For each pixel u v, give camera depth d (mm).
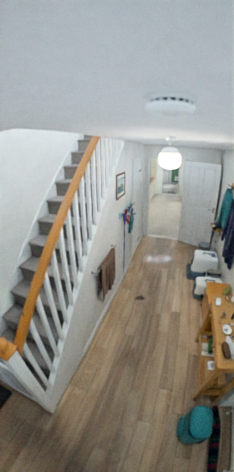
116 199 2493
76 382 1624
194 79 268
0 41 129
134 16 116
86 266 1833
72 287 1870
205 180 3847
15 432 1001
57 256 2090
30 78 255
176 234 5111
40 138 2107
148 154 4269
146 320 2481
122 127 1064
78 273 1796
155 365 1822
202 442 938
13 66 197
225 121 606
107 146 2036
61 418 1228
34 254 2208
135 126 1009
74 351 1708
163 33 142
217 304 1656
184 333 2219
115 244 2732
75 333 1709
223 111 464
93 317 2174
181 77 268
